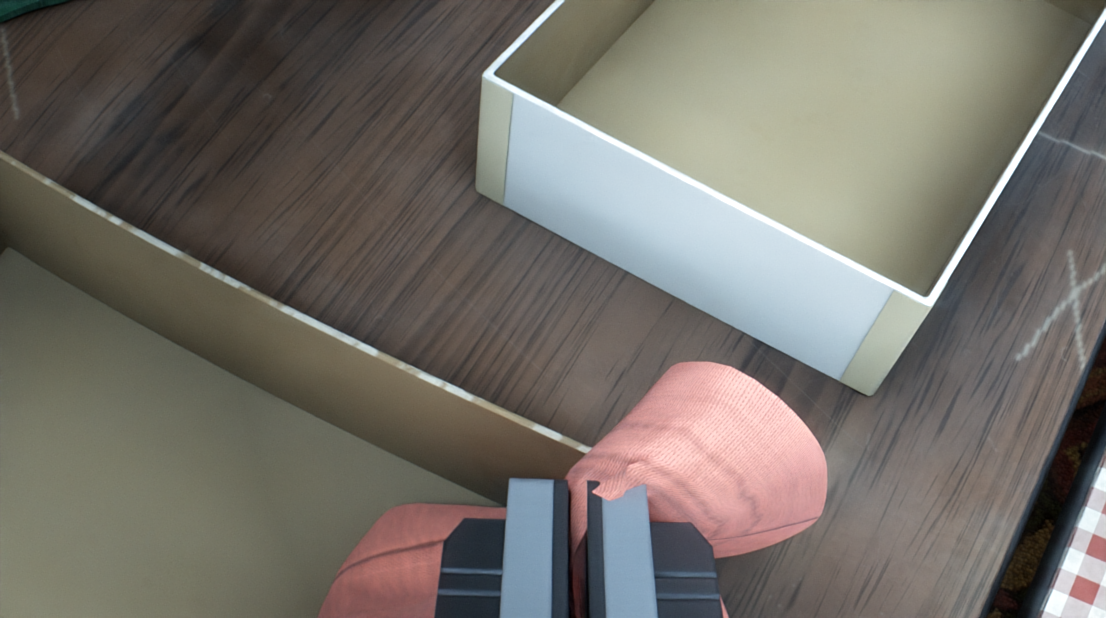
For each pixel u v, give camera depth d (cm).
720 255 40.5
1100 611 42.0
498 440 33.9
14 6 40.2
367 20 45.3
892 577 40.6
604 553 14.4
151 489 34.5
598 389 41.0
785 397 42.8
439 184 42.9
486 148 40.9
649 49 48.1
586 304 42.4
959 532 42.1
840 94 49.5
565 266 42.8
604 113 46.1
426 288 40.9
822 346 42.3
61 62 40.5
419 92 44.5
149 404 35.8
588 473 15.9
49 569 32.1
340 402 35.7
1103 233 50.0
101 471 34.2
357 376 33.7
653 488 16.0
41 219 33.4
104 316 36.6
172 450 35.4
